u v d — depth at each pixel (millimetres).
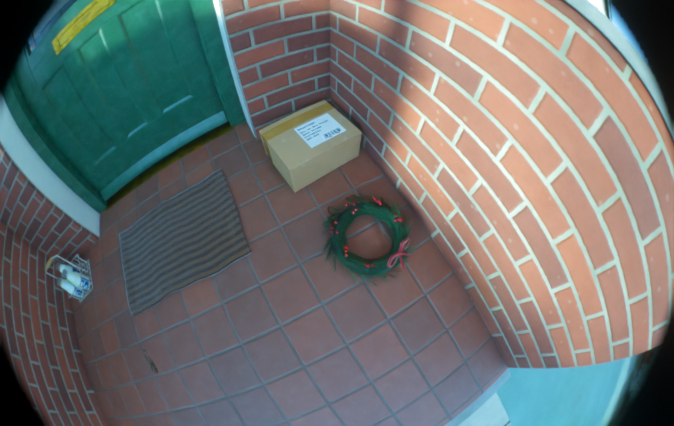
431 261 806
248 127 1071
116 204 903
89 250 789
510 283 529
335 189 923
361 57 673
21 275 267
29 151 276
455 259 754
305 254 818
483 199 530
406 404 597
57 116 380
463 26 312
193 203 893
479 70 353
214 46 681
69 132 492
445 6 309
